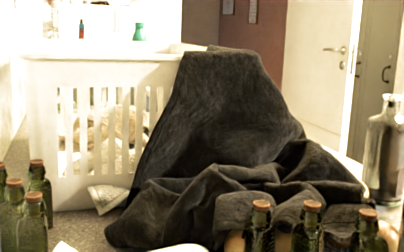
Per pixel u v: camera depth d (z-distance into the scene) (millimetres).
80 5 2505
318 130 2938
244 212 444
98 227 545
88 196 589
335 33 2729
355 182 579
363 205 494
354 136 3111
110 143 579
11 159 799
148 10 3077
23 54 525
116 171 641
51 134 556
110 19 2557
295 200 456
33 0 1550
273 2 4219
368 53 2947
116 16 1502
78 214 580
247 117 599
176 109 563
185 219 475
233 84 594
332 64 2766
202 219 467
